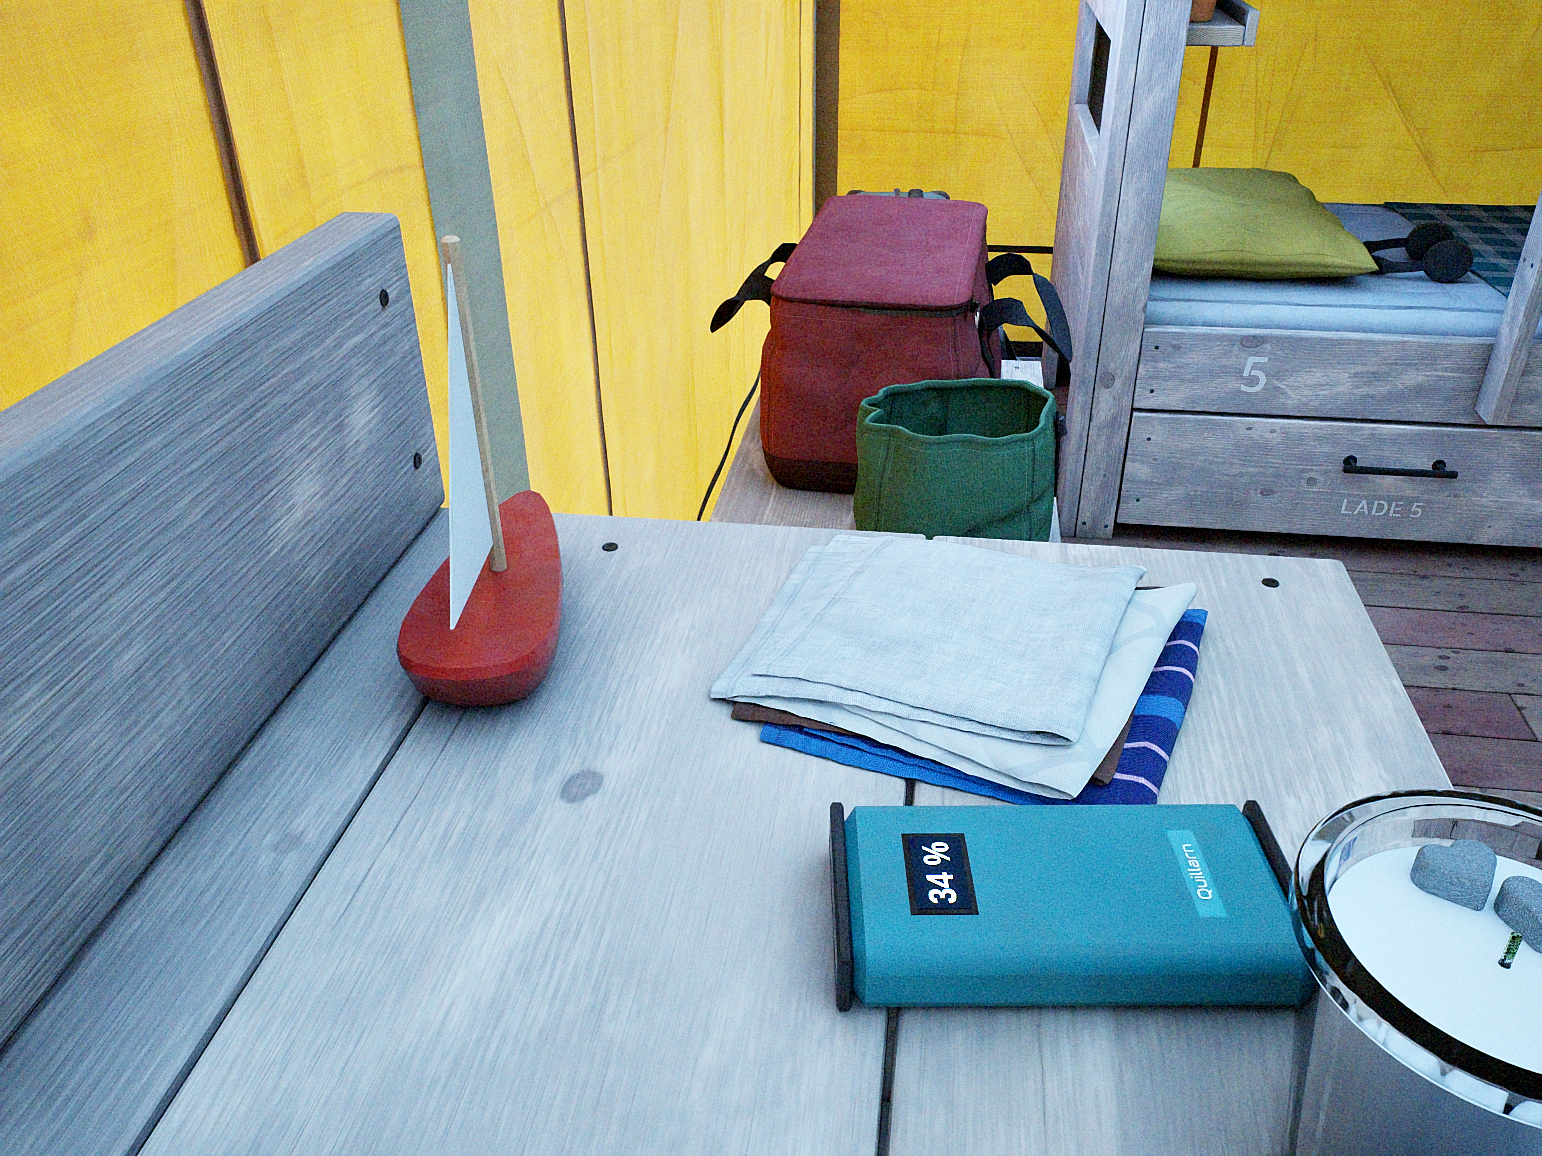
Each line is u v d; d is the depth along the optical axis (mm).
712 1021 354
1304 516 2251
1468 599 2139
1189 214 2261
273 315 456
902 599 517
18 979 348
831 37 2825
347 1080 338
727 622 534
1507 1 2604
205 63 570
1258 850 378
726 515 1484
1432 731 1827
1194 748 457
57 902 362
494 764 453
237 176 600
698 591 556
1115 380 2170
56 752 357
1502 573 2213
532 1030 352
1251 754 454
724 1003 359
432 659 458
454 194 861
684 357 1659
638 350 1406
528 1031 351
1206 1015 354
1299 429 2167
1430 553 2277
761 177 2228
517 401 1015
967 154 2916
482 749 461
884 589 525
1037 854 377
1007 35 2770
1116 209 2021
